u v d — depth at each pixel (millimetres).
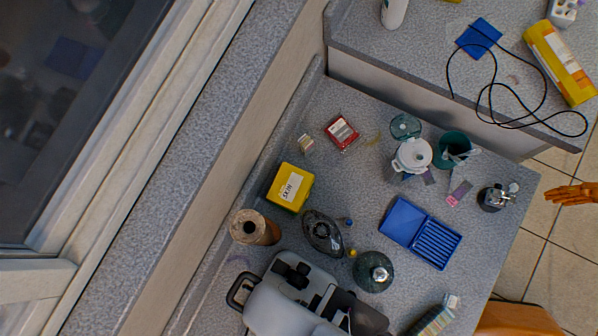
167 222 630
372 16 1025
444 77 977
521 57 972
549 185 1776
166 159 652
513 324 1350
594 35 969
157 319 859
